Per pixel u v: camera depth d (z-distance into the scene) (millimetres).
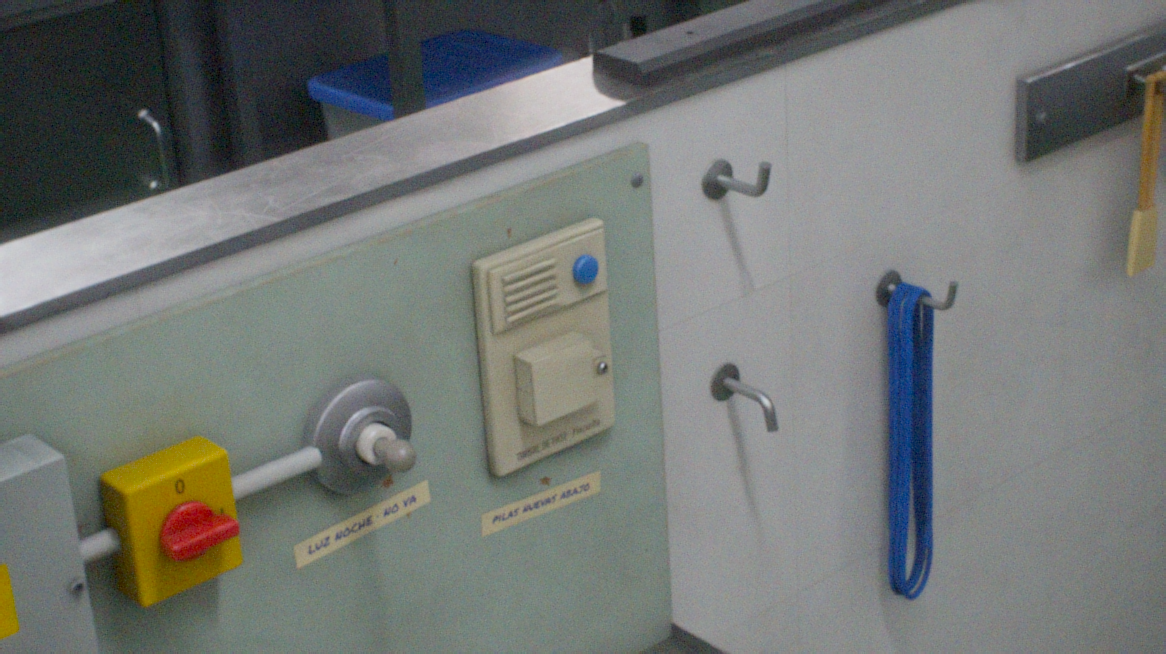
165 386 1477
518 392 1667
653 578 1852
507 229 1637
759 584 1965
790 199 1849
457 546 1694
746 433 1896
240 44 3928
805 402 1936
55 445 1434
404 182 1572
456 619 1715
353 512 1616
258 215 1522
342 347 1566
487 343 1638
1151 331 2265
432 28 4280
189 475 1466
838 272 1916
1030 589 2252
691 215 1777
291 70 4094
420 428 1636
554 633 1791
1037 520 2225
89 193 3480
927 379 1981
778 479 1941
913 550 2102
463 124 1669
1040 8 1997
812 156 1852
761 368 1885
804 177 1853
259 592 1579
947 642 2182
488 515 1705
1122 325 2227
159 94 3513
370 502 1624
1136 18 2097
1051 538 2251
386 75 3933
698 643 1862
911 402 1966
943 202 1984
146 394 1469
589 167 1673
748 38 1788
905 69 1899
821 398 1949
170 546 1448
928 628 2154
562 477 1747
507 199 1629
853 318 1947
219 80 3998
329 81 3921
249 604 1576
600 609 1819
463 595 1712
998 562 2201
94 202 3490
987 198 2024
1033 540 2231
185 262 1470
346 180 1574
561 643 1800
